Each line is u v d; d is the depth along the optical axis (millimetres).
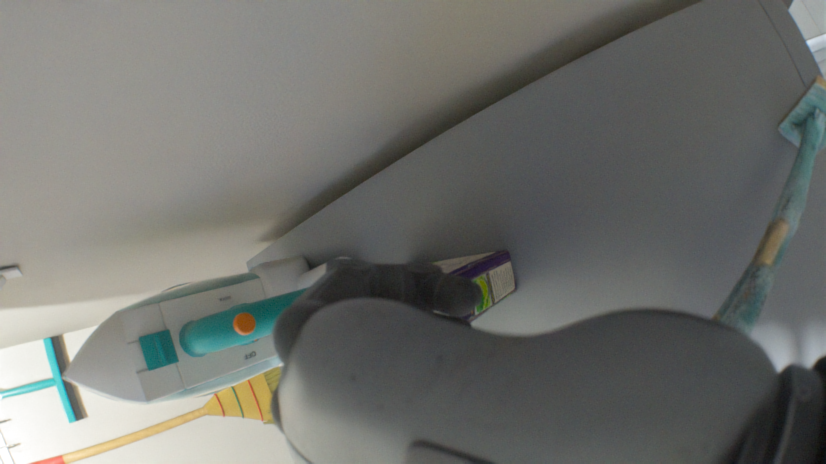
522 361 51
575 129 181
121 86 100
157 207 220
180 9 83
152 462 607
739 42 114
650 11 163
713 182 139
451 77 201
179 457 664
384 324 65
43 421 427
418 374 56
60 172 121
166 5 78
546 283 206
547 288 206
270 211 342
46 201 132
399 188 265
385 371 58
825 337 99
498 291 196
